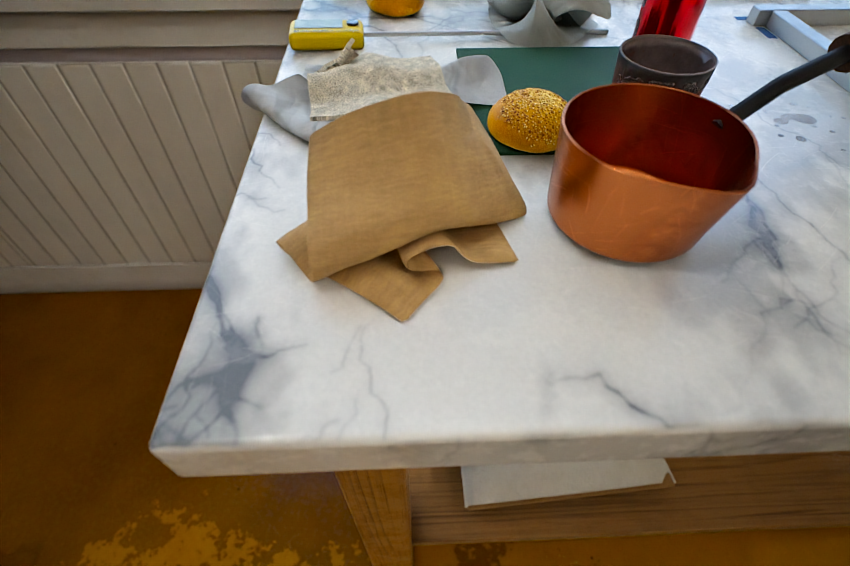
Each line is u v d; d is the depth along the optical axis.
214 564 0.941
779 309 0.299
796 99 0.474
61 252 1.279
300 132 0.410
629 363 0.272
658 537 0.977
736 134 0.307
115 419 1.139
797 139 0.426
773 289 0.310
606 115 0.350
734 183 0.297
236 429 0.245
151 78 0.930
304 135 0.406
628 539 0.975
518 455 0.264
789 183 0.384
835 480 0.834
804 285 0.312
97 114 0.983
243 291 0.306
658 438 0.253
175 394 0.258
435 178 0.285
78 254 1.288
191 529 0.982
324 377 0.265
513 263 0.324
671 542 0.971
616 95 0.340
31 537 0.971
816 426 0.251
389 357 0.274
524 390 0.261
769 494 0.818
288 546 0.963
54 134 1.013
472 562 0.946
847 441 0.268
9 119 0.982
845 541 0.975
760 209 0.362
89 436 1.111
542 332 0.286
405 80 0.464
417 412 0.252
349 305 0.299
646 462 0.766
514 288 0.309
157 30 0.857
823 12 0.585
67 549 0.957
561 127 0.302
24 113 0.974
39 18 0.834
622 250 0.307
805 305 0.301
